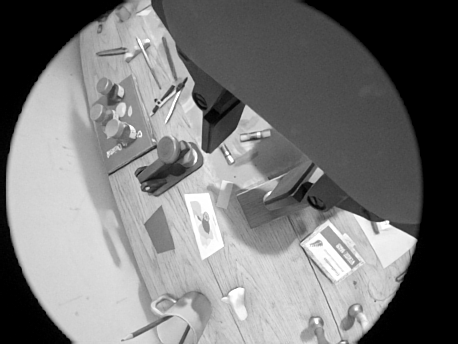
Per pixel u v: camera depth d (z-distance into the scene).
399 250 0.247
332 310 0.273
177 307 0.281
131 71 0.432
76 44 0.533
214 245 0.309
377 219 0.061
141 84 0.417
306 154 0.052
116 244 0.383
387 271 0.251
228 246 0.333
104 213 0.391
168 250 0.367
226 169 0.342
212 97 0.075
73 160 0.372
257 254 0.317
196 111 0.368
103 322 0.273
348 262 0.261
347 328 0.262
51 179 0.306
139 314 0.346
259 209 0.295
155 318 0.376
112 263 0.351
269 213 0.290
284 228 0.306
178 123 0.379
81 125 0.436
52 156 0.326
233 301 0.290
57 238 0.273
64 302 0.234
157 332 0.269
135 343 0.302
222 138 0.121
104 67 0.466
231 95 0.086
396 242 0.250
